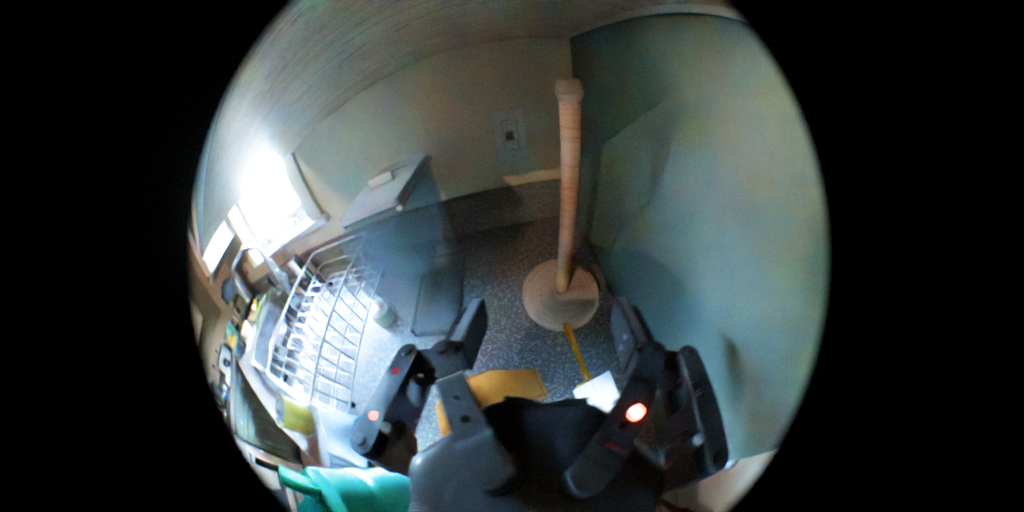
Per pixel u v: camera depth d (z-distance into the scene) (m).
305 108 0.115
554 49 0.254
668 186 0.159
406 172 0.231
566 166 0.191
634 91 0.157
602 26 0.137
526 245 0.467
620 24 0.107
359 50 0.085
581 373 0.249
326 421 0.180
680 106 0.101
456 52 0.246
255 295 0.562
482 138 0.383
